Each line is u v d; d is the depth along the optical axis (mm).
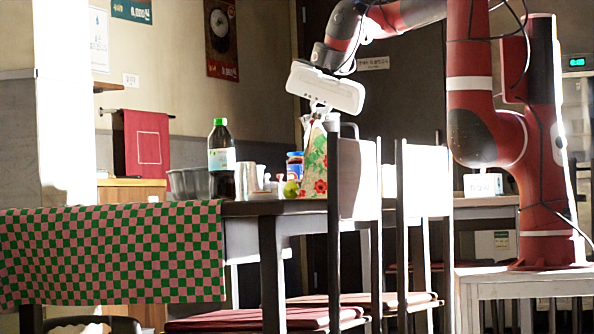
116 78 6696
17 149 3933
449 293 3942
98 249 3149
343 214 3185
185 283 3082
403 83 8554
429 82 8498
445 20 8467
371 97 8623
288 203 3049
